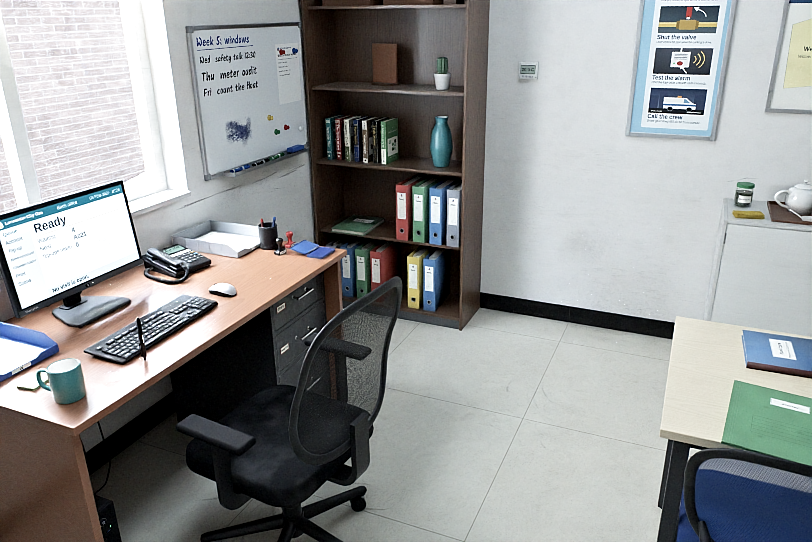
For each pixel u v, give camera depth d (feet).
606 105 11.099
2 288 7.174
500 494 8.200
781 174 10.408
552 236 12.256
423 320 12.682
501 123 11.918
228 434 5.799
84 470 5.603
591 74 11.028
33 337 6.594
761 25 9.846
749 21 9.889
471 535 7.566
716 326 7.043
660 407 9.948
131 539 7.559
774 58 9.884
